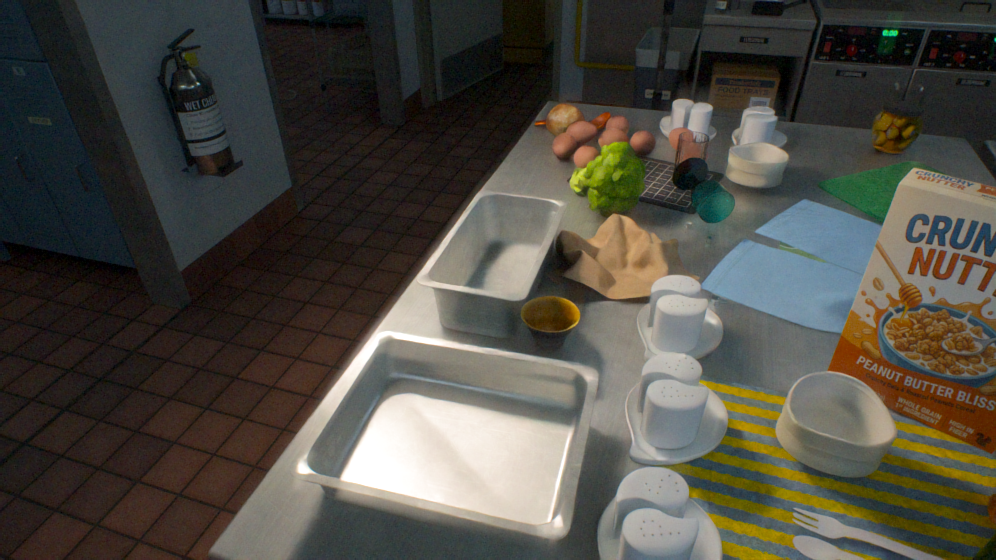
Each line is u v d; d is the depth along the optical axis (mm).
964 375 743
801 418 795
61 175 2360
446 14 4274
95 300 2613
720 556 640
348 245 2923
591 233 1223
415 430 819
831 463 712
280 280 2699
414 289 1084
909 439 782
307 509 728
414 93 4261
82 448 1958
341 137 4026
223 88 2563
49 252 2943
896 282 755
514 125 4114
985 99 2549
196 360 2286
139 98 2186
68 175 2346
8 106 2237
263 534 702
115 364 2282
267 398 2118
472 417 835
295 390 2146
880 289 771
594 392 783
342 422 783
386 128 4131
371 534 699
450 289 909
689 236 1204
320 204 3272
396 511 702
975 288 698
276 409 2075
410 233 2998
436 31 4238
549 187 1391
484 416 836
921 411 797
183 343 2368
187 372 2234
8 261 2890
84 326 2470
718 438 779
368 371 847
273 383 2178
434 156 3735
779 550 666
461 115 4297
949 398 766
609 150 1214
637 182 1213
